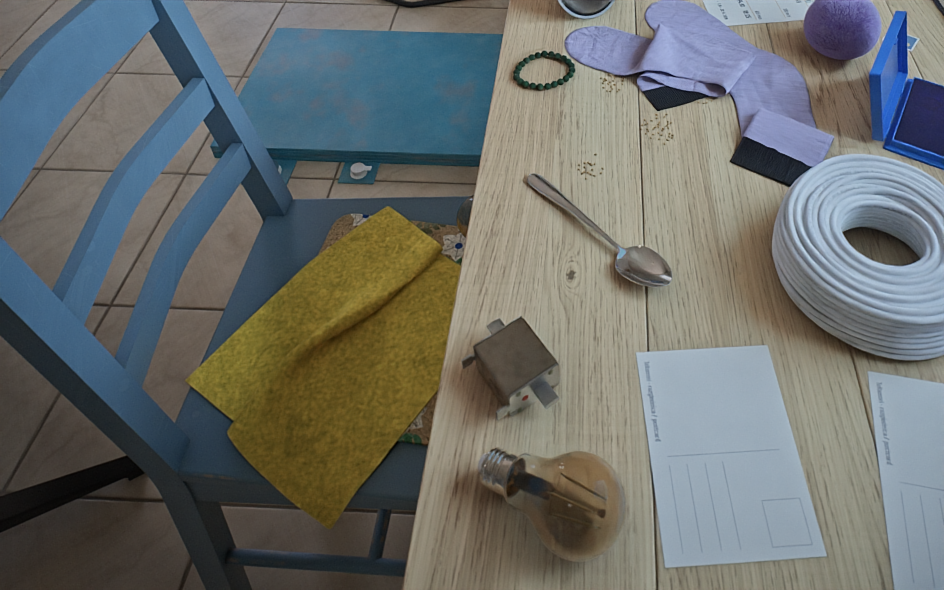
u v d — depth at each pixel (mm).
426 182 1749
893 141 792
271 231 1072
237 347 934
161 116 889
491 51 2052
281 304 978
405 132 1814
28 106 712
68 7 2270
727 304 655
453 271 1014
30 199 1703
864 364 613
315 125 1831
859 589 493
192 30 927
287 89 1931
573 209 722
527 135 811
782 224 658
